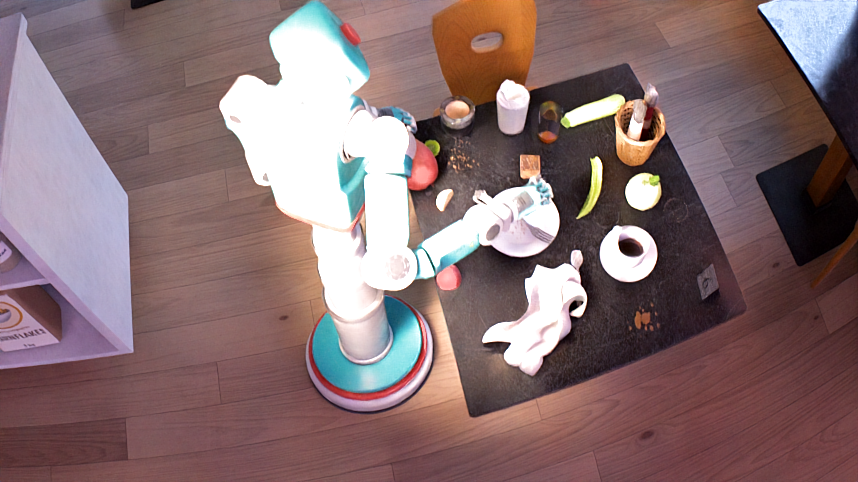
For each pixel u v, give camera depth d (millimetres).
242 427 2162
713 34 2674
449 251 1258
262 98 1404
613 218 1540
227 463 2085
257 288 2504
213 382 2296
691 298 1341
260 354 2329
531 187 1339
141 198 2891
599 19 2905
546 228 1569
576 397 1925
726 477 1545
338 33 1205
